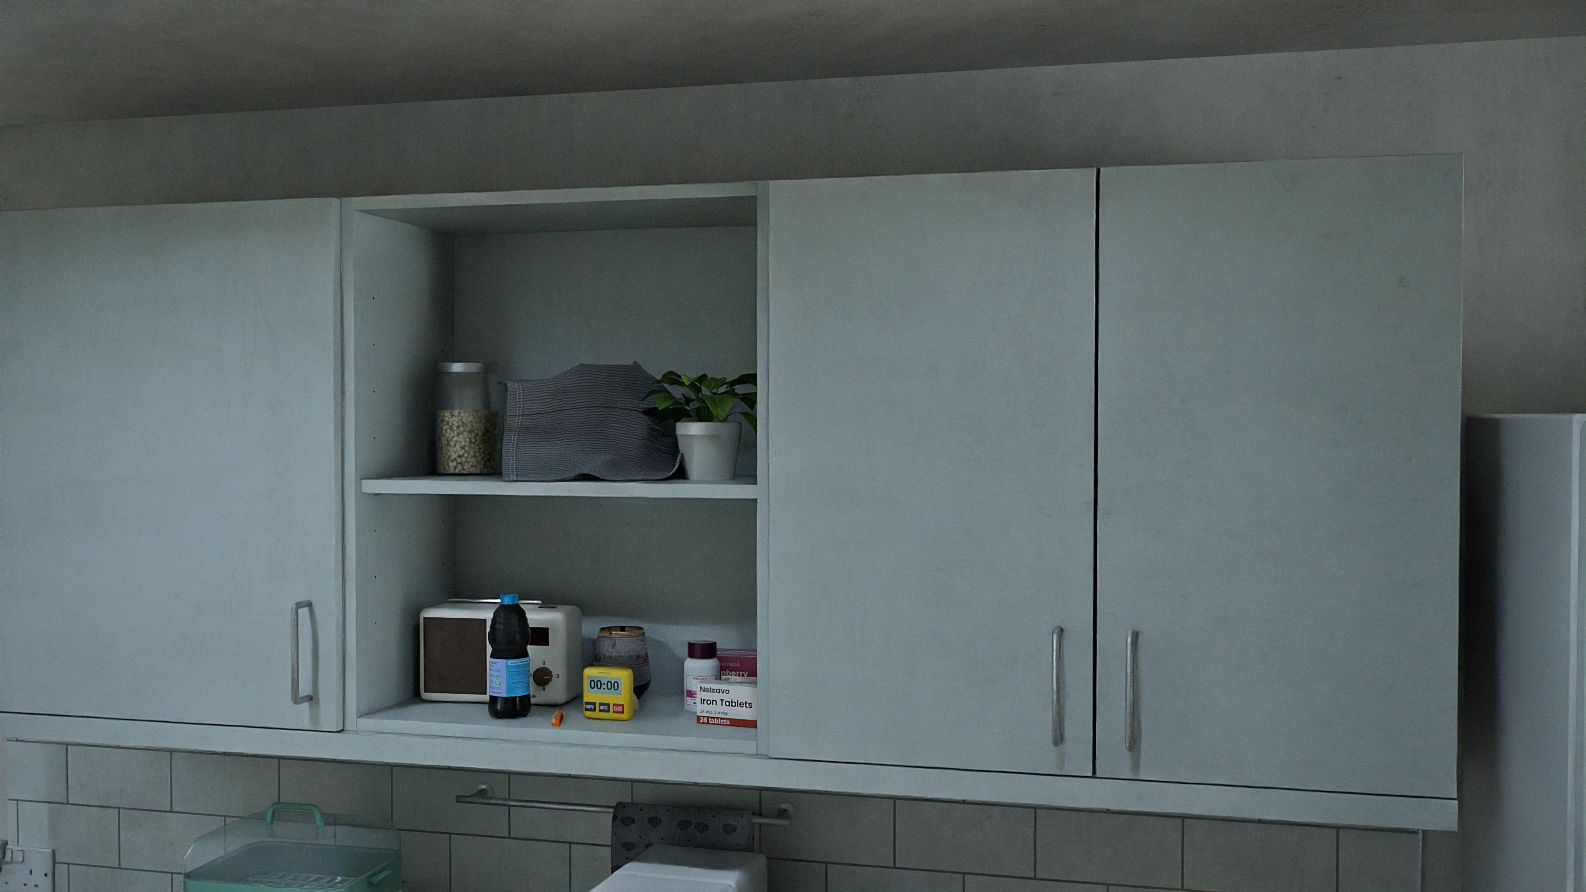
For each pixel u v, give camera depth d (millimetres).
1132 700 1752
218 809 2473
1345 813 1731
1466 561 1973
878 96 2172
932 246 1835
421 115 2355
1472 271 1980
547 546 2301
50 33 1935
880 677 1864
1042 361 1805
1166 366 1769
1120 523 1787
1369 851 2026
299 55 2052
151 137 2478
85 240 2139
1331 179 1719
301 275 2053
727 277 2219
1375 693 1720
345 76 2179
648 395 2092
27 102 2362
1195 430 1763
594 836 2307
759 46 2000
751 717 2003
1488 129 1971
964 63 2096
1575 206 1947
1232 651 1758
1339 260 1719
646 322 2252
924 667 1850
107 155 2500
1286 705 1745
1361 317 1714
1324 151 2022
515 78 2191
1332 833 2037
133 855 2516
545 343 2294
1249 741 1756
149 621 2127
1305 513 1734
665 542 2253
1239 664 1757
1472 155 1976
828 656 1880
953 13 1835
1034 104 2117
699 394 2234
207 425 2096
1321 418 1728
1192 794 1774
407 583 2199
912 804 2181
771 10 1823
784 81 2207
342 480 2065
